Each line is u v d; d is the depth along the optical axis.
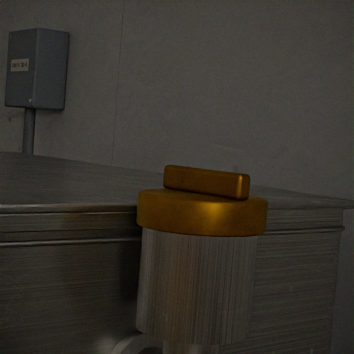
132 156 0.993
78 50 1.110
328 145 0.728
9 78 1.163
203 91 0.880
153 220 0.393
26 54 1.118
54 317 0.419
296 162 0.761
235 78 0.836
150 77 0.964
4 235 0.395
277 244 0.530
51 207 0.404
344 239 0.710
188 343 0.390
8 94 1.164
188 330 0.390
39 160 0.860
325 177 0.730
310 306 0.560
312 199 0.559
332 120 0.725
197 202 0.381
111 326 0.445
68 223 0.412
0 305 0.397
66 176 0.624
